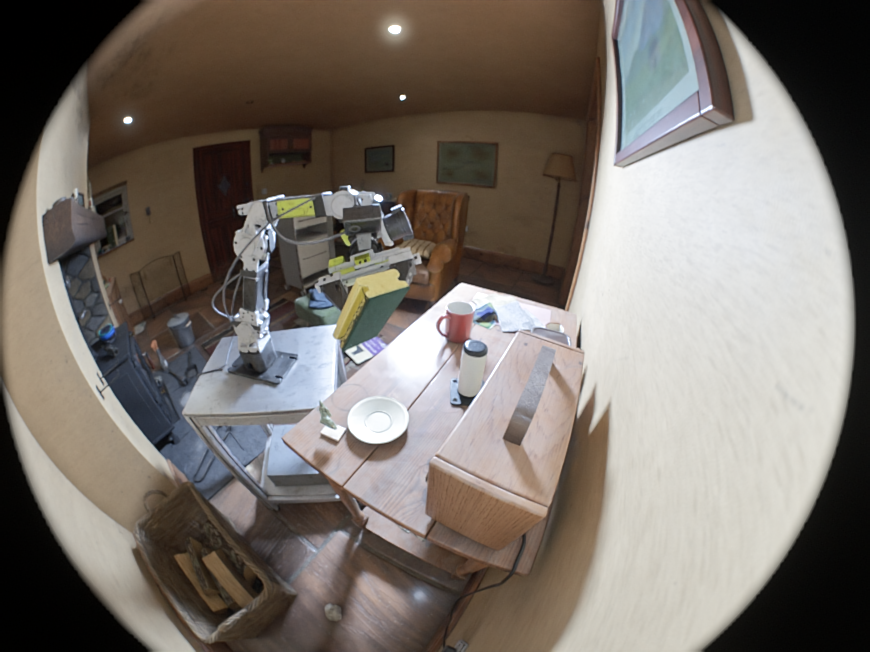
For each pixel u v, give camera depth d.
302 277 2.532
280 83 1.434
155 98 0.651
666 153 0.223
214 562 0.410
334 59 1.221
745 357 0.080
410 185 3.809
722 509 0.050
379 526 0.738
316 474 0.829
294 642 0.336
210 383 0.592
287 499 0.799
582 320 0.886
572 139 2.418
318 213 0.470
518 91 1.846
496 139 2.888
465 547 0.290
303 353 0.748
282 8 0.456
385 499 0.358
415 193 2.495
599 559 0.150
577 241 2.280
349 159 4.076
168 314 2.261
